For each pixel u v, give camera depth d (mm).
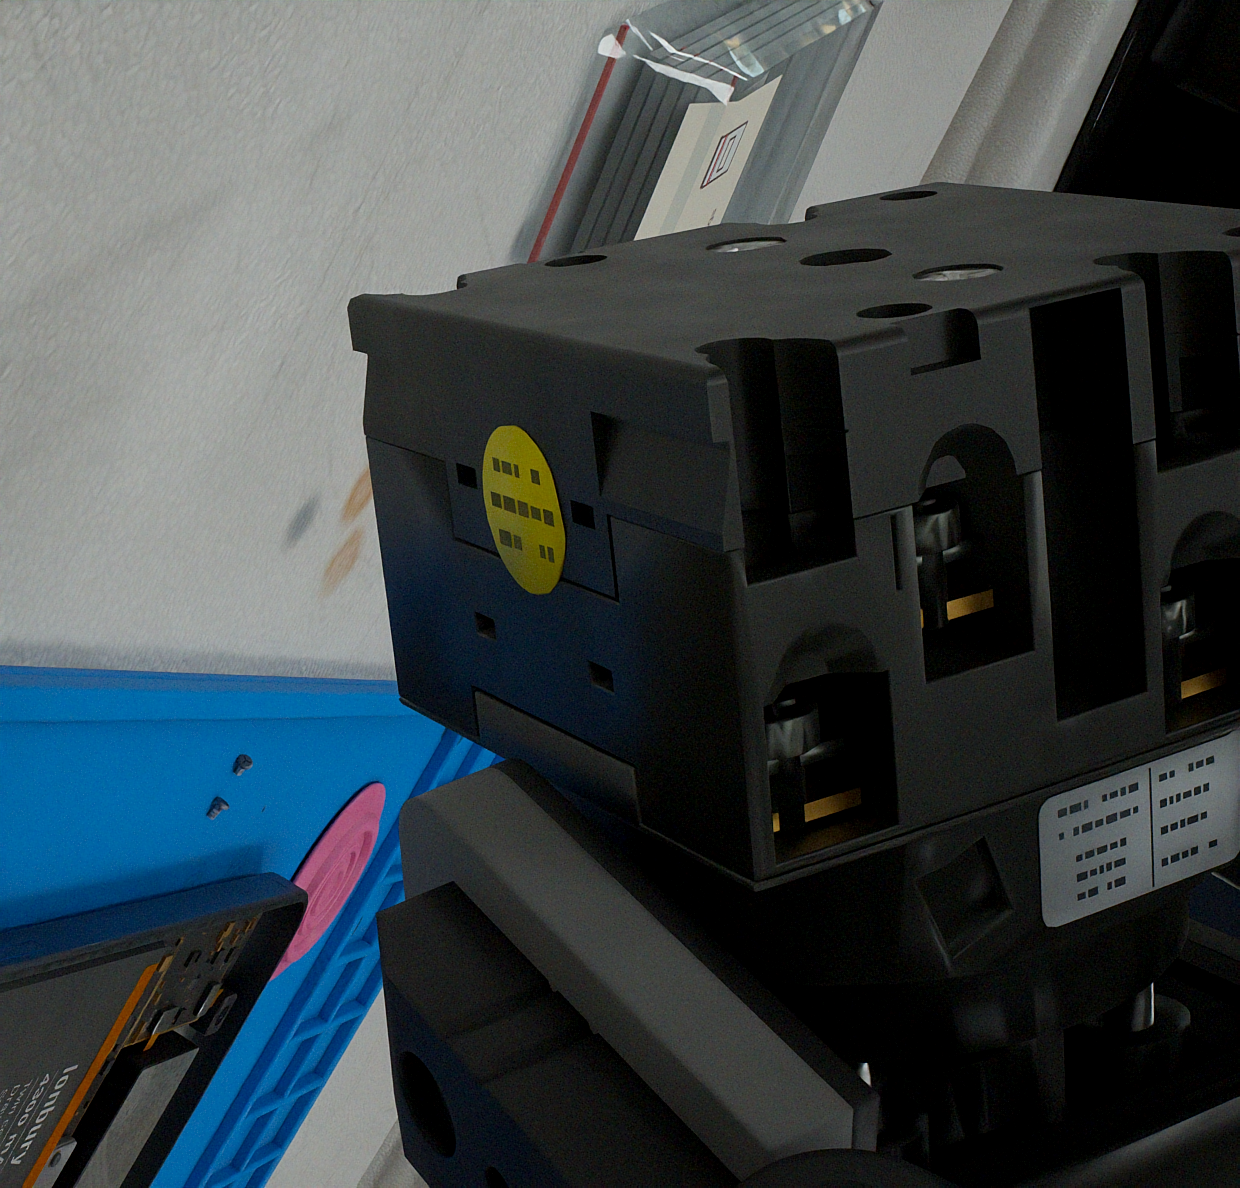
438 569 165
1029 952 144
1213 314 141
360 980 484
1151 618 140
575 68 316
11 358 215
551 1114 130
